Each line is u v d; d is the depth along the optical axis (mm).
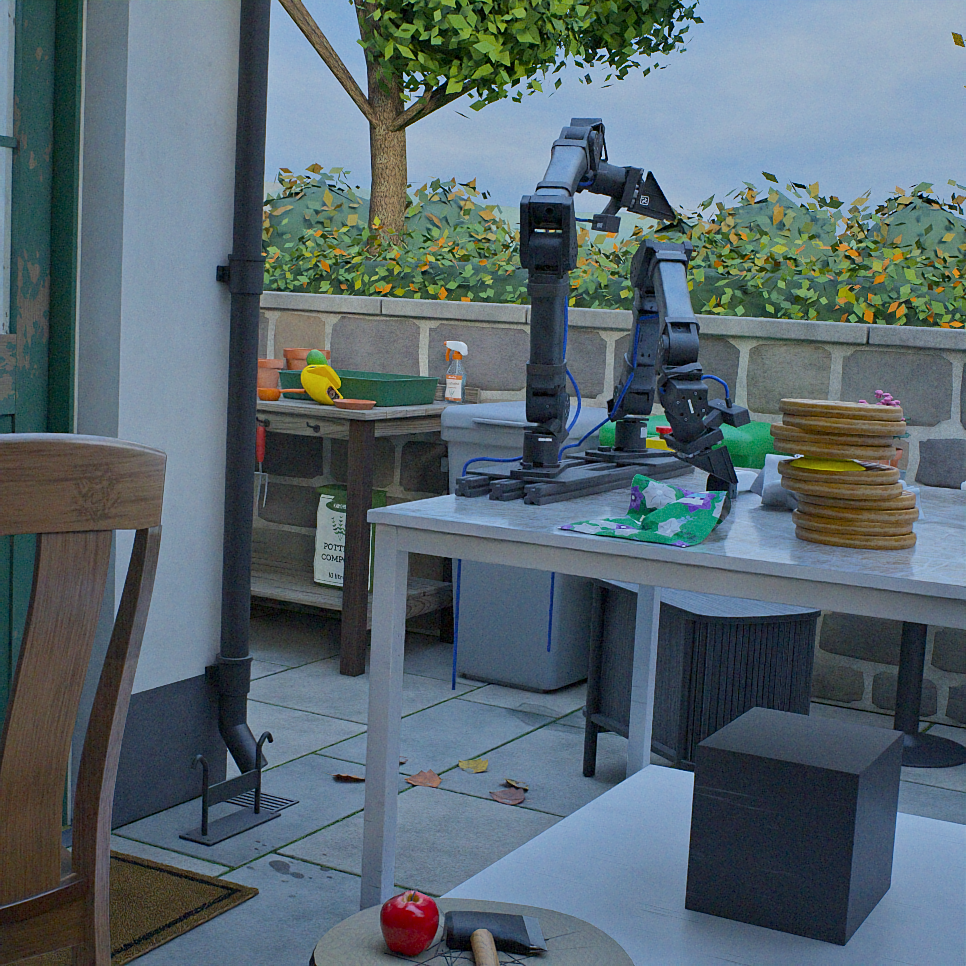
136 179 3374
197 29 3493
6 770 1957
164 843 3447
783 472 2287
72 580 1926
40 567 1882
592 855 2853
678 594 3854
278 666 5101
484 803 3833
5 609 3393
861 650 4895
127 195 3356
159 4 3378
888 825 2689
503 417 4809
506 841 3574
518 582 4883
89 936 2103
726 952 2450
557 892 2666
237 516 3689
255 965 2853
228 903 3102
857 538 2243
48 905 2037
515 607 4903
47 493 1863
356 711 4608
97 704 2069
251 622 5739
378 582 2399
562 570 2250
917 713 4457
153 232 3439
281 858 3395
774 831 2533
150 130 3396
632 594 3874
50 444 1856
